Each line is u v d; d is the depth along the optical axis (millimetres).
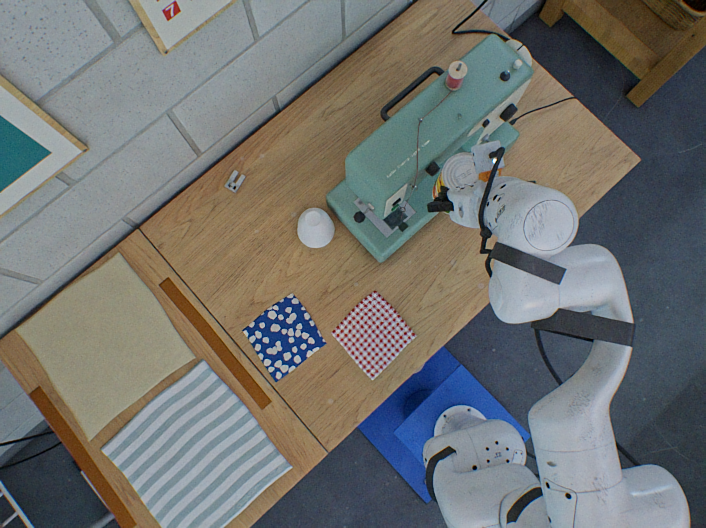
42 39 670
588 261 593
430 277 1159
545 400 613
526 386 1851
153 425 1096
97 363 1121
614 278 588
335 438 1092
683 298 1912
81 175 926
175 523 1057
